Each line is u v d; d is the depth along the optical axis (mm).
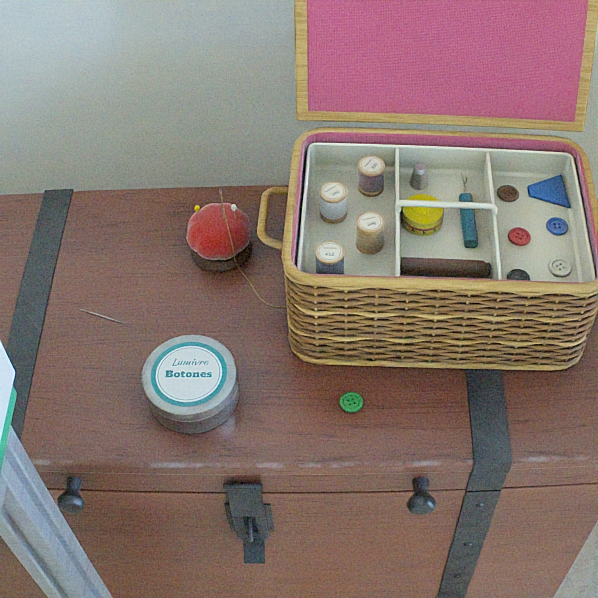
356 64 853
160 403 816
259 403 856
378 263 841
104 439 836
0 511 586
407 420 840
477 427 831
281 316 915
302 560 998
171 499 881
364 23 828
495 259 812
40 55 996
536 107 866
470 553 982
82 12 951
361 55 848
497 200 885
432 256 845
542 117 872
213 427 837
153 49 994
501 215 873
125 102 1054
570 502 890
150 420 847
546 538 959
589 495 879
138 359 889
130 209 1009
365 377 870
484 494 867
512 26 818
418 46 838
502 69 845
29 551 708
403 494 868
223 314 919
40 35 973
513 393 853
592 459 812
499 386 857
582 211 834
